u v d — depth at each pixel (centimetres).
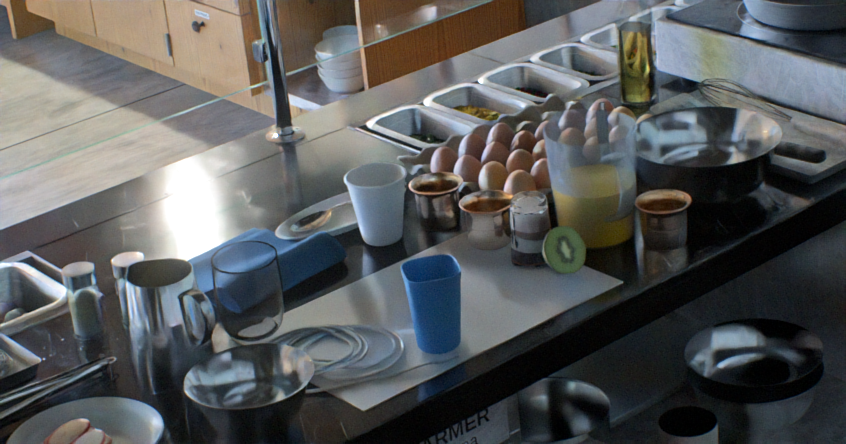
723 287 298.3
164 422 206.6
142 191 266.1
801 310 286.3
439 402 207.1
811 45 265.2
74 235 254.5
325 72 505.9
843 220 246.8
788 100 267.2
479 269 233.1
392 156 269.0
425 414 206.2
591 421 273.6
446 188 247.9
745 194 239.9
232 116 540.9
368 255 240.1
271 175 266.9
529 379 215.6
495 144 254.1
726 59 274.0
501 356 212.9
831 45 264.5
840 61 258.8
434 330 212.2
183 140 527.6
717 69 276.2
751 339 281.1
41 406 212.4
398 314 224.2
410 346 216.7
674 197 235.5
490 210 241.1
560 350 217.7
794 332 277.7
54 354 223.6
